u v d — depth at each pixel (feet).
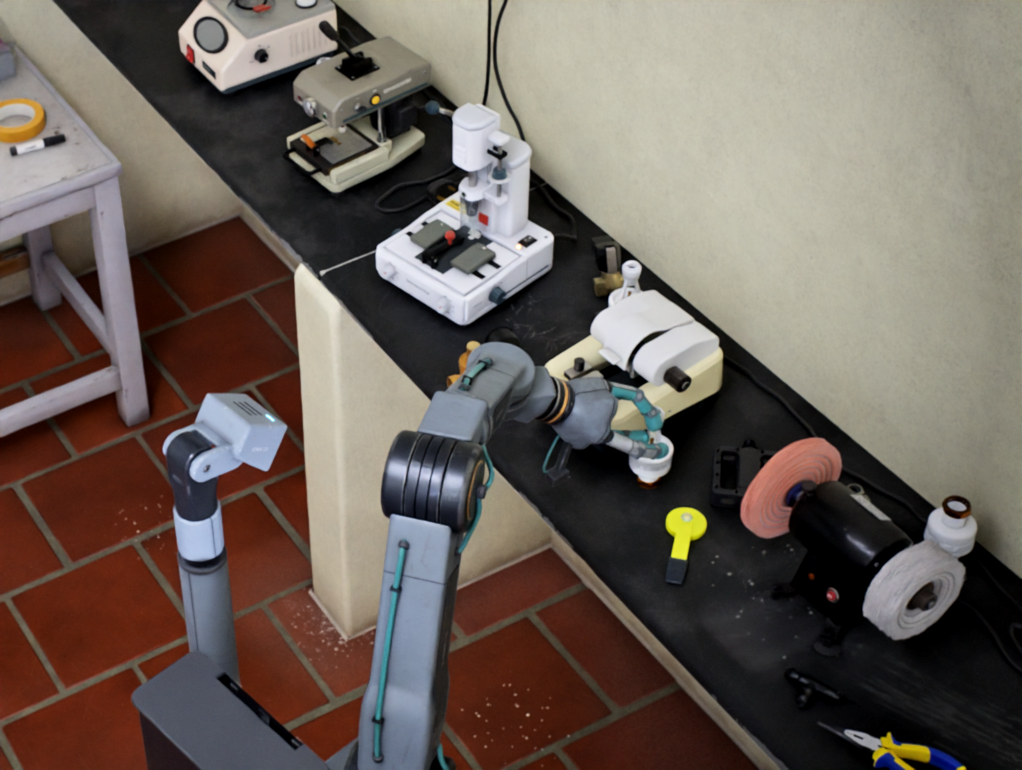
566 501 8.548
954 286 7.756
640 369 8.636
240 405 6.463
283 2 11.164
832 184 8.195
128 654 11.452
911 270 7.949
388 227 10.125
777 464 7.813
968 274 7.659
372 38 11.521
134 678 11.312
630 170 9.549
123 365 12.575
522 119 10.316
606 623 11.387
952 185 7.554
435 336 9.443
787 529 8.098
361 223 10.167
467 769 10.677
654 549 8.302
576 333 9.389
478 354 7.817
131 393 12.756
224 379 13.232
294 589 11.754
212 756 6.266
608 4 9.198
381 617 6.985
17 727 11.105
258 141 10.798
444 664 7.134
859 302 8.324
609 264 9.453
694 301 9.464
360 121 10.572
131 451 12.758
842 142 8.039
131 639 11.537
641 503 8.509
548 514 8.522
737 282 9.078
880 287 8.163
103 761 10.882
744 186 8.754
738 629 7.946
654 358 8.579
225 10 11.142
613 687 11.033
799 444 7.853
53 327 13.787
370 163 10.334
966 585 8.050
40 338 13.694
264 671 11.284
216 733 6.334
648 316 8.737
